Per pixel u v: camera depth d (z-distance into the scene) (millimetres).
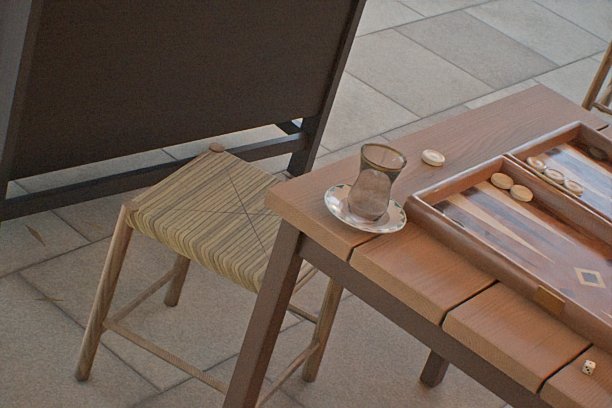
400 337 2693
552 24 4467
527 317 1668
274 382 2305
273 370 2491
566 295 1724
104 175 2898
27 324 2403
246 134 3227
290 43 2796
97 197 2655
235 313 2609
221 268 2100
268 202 1766
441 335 1685
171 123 2676
